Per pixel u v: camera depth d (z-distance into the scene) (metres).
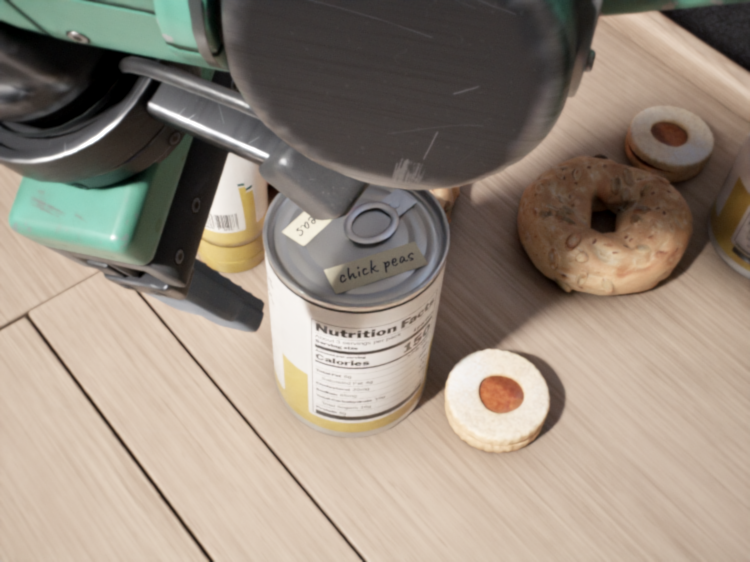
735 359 0.490
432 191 0.518
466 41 0.127
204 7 0.139
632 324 0.499
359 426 0.445
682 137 0.560
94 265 0.257
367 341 0.386
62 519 0.424
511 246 0.526
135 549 0.418
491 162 0.144
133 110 0.206
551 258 0.497
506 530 0.430
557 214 0.499
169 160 0.236
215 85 0.191
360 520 0.430
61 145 0.207
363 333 0.380
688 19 1.046
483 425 0.442
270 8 0.130
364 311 0.368
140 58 0.199
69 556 0.415
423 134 0.142
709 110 0.597
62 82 0.192
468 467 0.448
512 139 0.139
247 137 0.205
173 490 0.435
